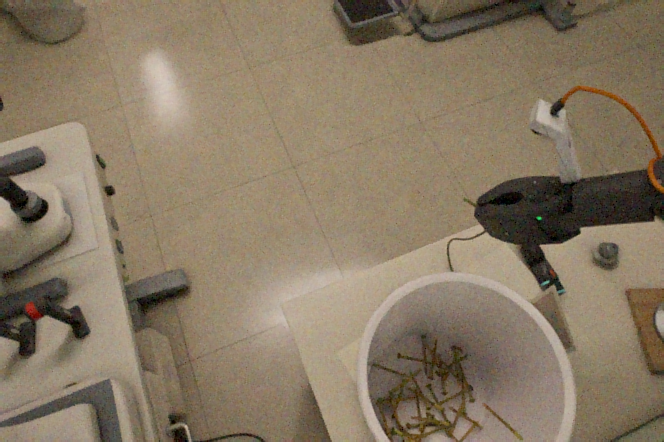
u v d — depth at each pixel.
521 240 0.653
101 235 0.924
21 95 2.037
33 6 1.977
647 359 0.834
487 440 0.723
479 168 1.872
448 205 1.795
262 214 1.775
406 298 0.643
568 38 2.205
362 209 1.786
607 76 2.098
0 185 0.792
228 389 1.489
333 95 2.042
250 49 2.167
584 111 2.006
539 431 0.593
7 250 0.853
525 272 0.913
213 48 2.169
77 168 0.995
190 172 1.860
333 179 1.847
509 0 2.273
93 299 0.865
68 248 0.909
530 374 0.655
